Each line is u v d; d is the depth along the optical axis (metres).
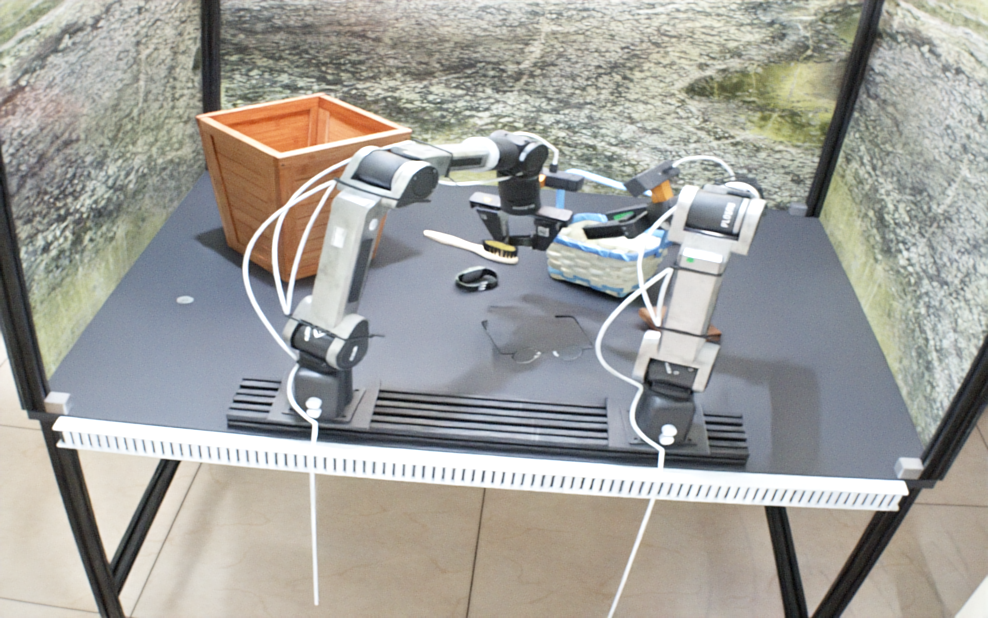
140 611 2.026
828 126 2.136
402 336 1.727
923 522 2.410
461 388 1.608
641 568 2.241
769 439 1.537
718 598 2.166
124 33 1.640
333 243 1.355
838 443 1.536
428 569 2.204
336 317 1.391
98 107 1.594
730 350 1.751
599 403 1.548
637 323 1.809
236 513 2.316
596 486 1.460
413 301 1.828
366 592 2.130
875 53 1.961
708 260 1.251
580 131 2.186
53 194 1.481
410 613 2.085
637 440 1.460
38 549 2.154
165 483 2.102
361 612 2.078
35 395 1.456
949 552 2.315
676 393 1.424
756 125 2.148
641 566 2.246
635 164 2.228
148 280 1.835
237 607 2.062
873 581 2.224
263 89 2.162
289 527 2.290
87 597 2.045
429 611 2.094
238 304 1.782
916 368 1.617
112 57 1.610
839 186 2.131
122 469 2.417
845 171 2.100
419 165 1.323
